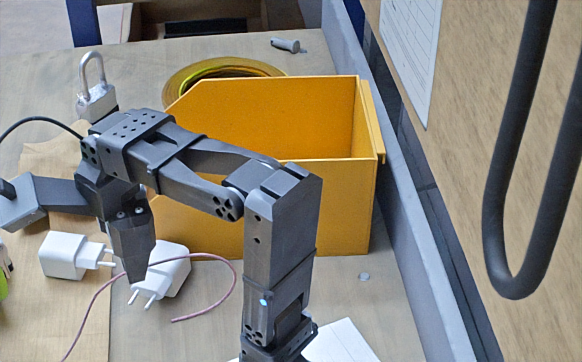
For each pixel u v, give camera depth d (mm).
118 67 1075
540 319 500
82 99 945
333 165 726
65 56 1101
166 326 757
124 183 595
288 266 529
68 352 714
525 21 272
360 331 752
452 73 627
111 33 2900
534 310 509
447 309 664
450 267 1568
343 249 812
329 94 836
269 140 880
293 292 561
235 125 862
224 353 735
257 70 970
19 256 818
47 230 844
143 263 656
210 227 779
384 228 848
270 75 954
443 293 677
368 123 760
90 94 952
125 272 688
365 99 789
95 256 771
